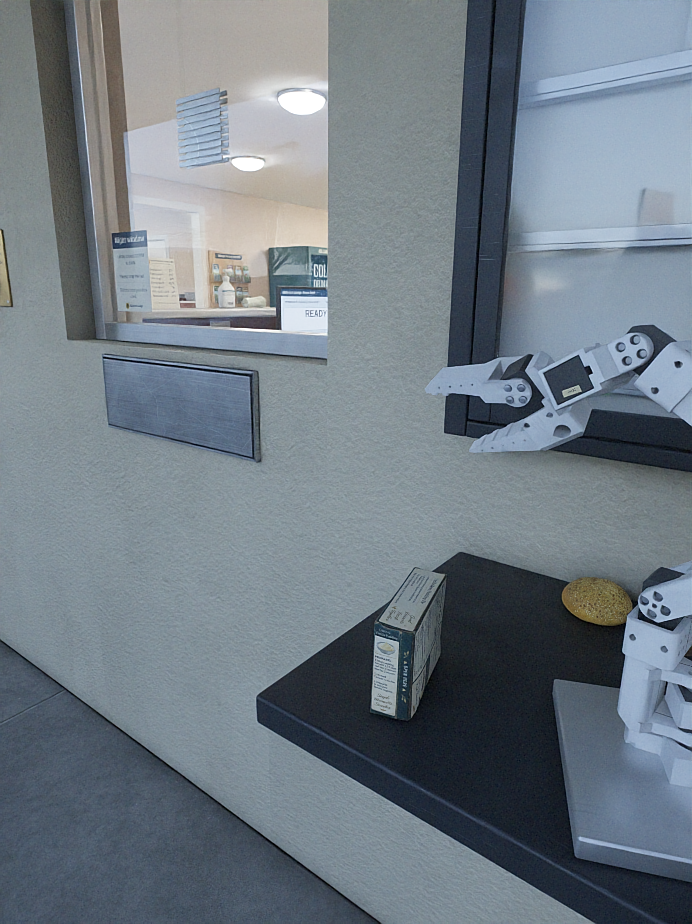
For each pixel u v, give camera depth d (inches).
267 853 48.70
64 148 50.21
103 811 52.47
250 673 46.83
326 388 36.26
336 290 34.32
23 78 48.96
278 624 43.55
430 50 28.20
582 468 27.90
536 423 17.67
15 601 72.74
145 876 46.65
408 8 28.42
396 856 41.00
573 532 28.78
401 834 40.26
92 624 61.55
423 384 32.12
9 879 46.28
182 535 48.58
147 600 53.98
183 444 45.37
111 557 56.33
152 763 57.93
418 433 32.95
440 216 29.59
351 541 37.57
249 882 46.27
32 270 54.34
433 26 27.88
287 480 39.92
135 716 59.97
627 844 14.41
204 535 46.78
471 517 32.01
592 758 17.11
